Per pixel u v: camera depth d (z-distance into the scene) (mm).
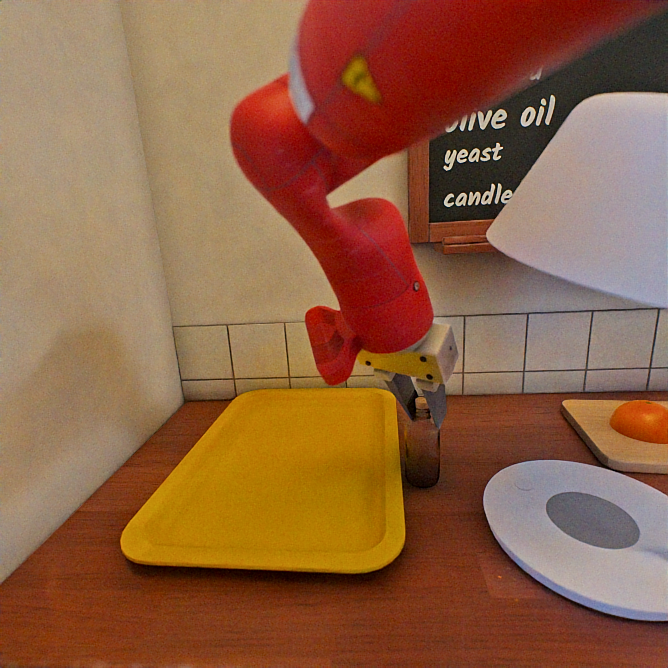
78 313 478
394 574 346
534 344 660
